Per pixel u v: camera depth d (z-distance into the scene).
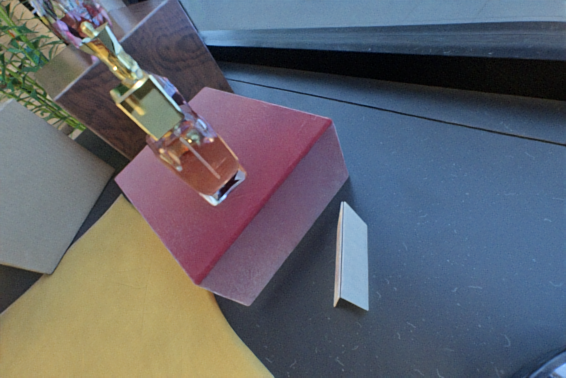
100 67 0.301
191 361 0.223
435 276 0.182
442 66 0.250
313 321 0.200
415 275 0.187
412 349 0.166
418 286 0.183
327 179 0.228
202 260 0.176
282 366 0.192
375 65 0.300
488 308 0.161
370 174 0.248
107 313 0.295
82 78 0.294
